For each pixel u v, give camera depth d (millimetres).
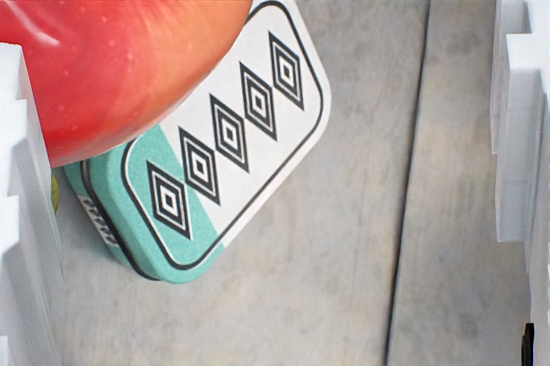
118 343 273
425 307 333
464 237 324
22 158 101
